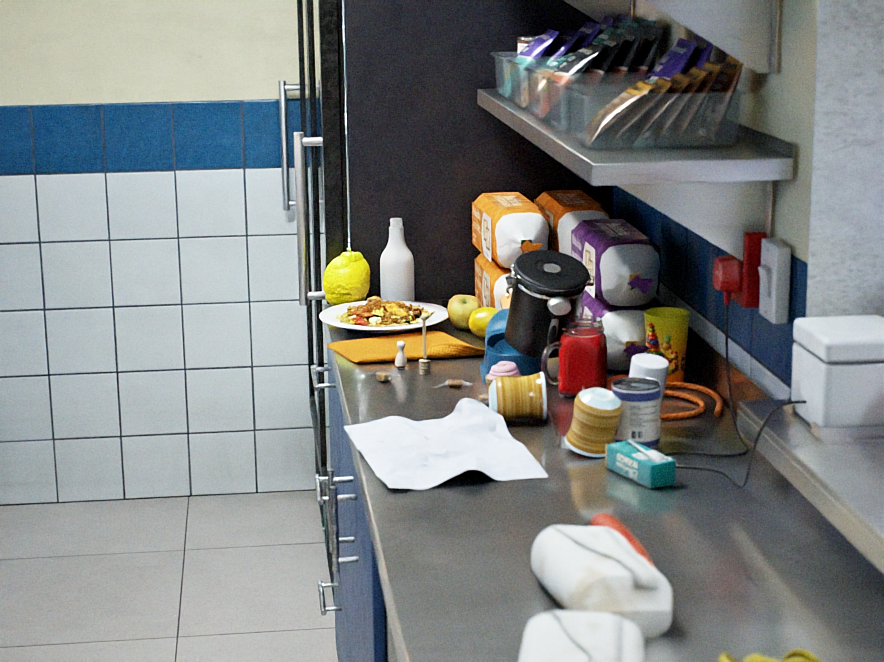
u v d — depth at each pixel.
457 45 3.564
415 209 3.636
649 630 1.911
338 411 3.270
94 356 5.009
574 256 3.196
